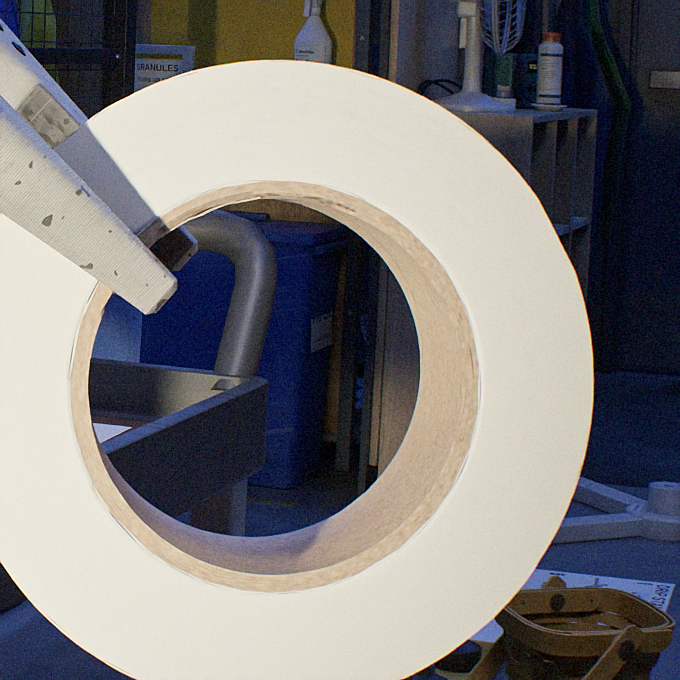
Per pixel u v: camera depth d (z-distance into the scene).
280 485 4.776
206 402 1.126
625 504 2.155
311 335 4.739
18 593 0.904
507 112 4.467
